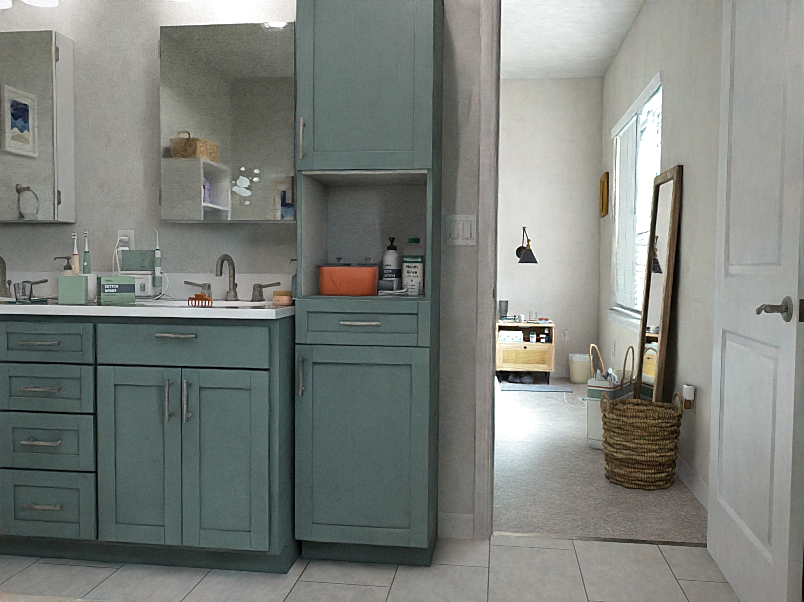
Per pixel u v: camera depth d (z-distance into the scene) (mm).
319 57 2375
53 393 2391
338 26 2362
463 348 2735
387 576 2414
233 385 2300
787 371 1855
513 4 4848
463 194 2709
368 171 2384
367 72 2356
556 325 6826
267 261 2821
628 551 2646
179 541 2348
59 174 2803
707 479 3157
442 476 2768
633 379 4343
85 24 2875
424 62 2323
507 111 6796
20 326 2388
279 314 2290
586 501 3207
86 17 2874
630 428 3359
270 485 2319
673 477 3444
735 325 2324
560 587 2343
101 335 2351
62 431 2393
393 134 2354
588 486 3427
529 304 6851
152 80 2849
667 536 2798
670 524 2929
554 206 6779
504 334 6400
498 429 4608
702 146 3321
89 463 2377
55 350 2383
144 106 2858
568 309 6805
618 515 3030
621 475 3425
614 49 5825
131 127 2870
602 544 2711
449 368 2746
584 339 6798
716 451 2527
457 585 2351
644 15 4757
